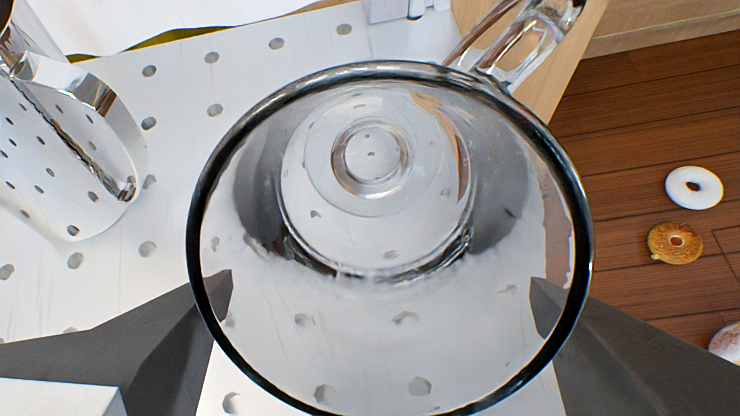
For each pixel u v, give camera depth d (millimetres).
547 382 273
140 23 426
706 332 905
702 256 957
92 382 88
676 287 944
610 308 105
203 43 426
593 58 1174
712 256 954
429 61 374
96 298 347
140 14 419
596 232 1013
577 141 1099
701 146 1042
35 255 372
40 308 353
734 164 1015
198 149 382
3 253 378
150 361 94
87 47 439
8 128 260
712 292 929
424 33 385
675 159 1042
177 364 107
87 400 81
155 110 406
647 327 96
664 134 1068
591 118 1114
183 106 402
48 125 277
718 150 1032
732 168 1012
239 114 388
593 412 93
